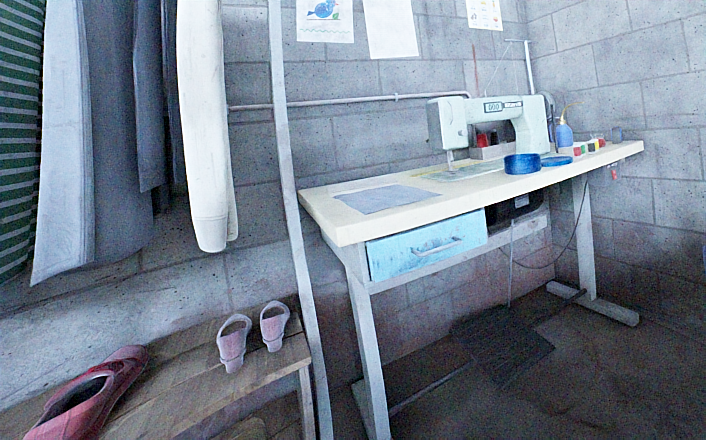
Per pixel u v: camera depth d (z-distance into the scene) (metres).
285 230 1.038
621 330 1.174
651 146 1.239
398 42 1.348
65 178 0.439
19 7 0.586
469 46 1.544
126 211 0.552
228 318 0.860
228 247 0.938
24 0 0.599
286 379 0.971
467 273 1.401
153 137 0.623
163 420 0.571
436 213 0.720
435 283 1.312
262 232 0.998
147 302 0.819
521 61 1.718
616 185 1.378
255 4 1.063
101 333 0.774
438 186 0.910
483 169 1.070
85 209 0.442
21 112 0.561
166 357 0.727
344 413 0.950
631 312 1.218
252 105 1.019
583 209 1.379
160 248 0.846
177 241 0.869
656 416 0.834
